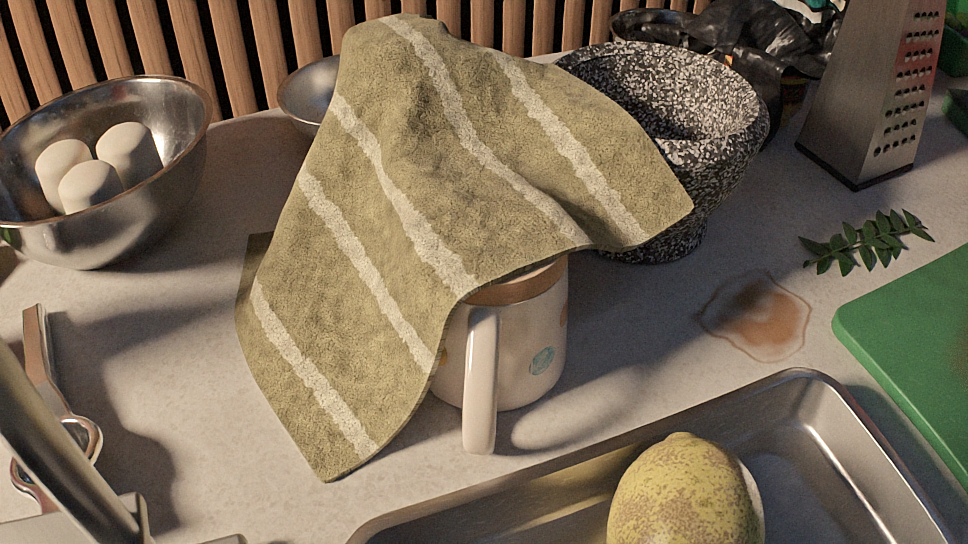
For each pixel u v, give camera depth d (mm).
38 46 599
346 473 370
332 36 726
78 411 400
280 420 393
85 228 434
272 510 353
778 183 564
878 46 485
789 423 380
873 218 527
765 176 572
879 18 475
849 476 347
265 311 418
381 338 388
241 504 355
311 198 444
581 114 415
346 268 426
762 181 566
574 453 337
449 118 426
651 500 283
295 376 405
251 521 348
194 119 556
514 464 373
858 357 412
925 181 569
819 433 370
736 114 457
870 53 496
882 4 467
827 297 460
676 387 408
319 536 342
